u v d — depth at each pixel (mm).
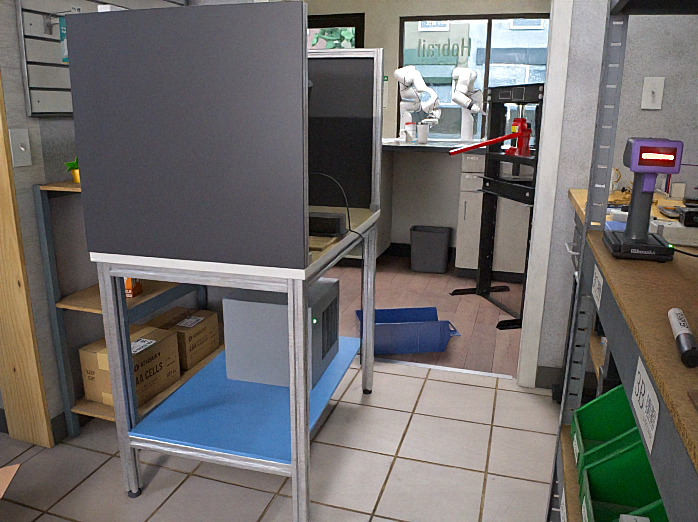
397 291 3631
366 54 1966
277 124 1217
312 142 2127
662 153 808
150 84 1267
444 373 2482
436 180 4294
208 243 1334
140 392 1917
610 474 946
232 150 1259
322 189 2164
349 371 2492
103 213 1387
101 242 1411
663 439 445
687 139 1961
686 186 1842
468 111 4476
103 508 1587
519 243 3730
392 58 5620
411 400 2243
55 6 1700
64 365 1859
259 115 1222
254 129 1233
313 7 5722
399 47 5620
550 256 2209
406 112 4497
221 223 1312
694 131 1948
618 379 1273
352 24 5699
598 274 876
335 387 1861
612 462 940
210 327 2342
